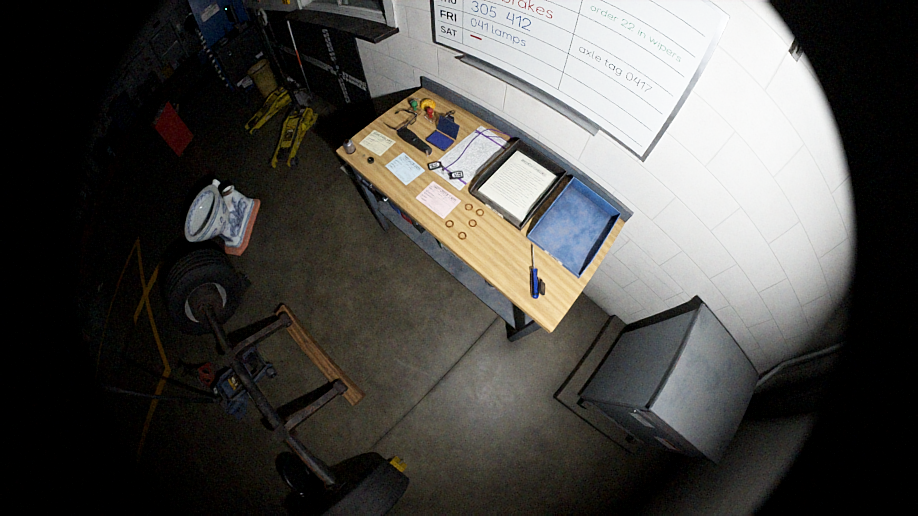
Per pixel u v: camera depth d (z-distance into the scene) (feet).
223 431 5.001
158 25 7.394
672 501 3.626
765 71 0.950
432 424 5.586
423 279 6.738
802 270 1.566
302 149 8.189
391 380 5.921
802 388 1.662
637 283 4.802
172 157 8.739
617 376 4.393
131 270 6.562
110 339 5.106
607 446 5.257
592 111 3.012
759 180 1.761
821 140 0.684
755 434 2.750
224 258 5.540
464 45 3.483
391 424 5.558
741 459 2.617
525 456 5.290
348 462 5.145
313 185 7.672
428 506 4.797
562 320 6.402
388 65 5.125
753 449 2.459
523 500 4.844
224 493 4.051
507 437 5.474
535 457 5.271
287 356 5.999
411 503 4.814
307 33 5.863
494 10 2.677
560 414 5.631
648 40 1.787
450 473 5.153
